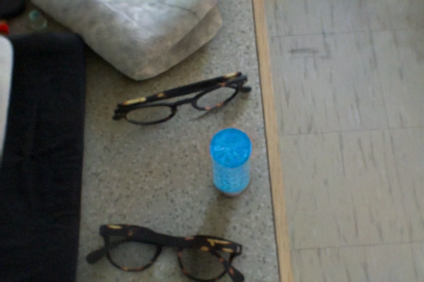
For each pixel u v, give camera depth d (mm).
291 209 1423
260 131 528
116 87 547
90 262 472
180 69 554
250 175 512
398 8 1646
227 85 505
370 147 1483
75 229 481
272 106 538
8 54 488
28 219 488
